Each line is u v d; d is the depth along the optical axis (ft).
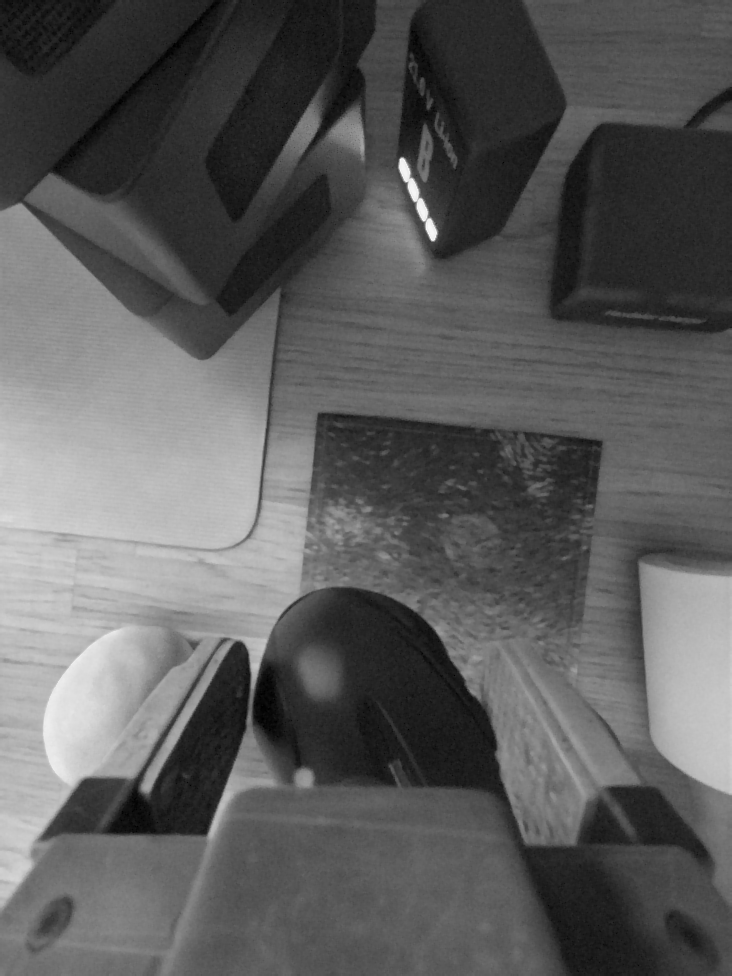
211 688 0.288
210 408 0.660
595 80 0.647
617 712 0.655
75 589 0.678
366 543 0.654
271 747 0.328
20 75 0.240
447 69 0.428
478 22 0.425
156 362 0.662
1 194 0.278
